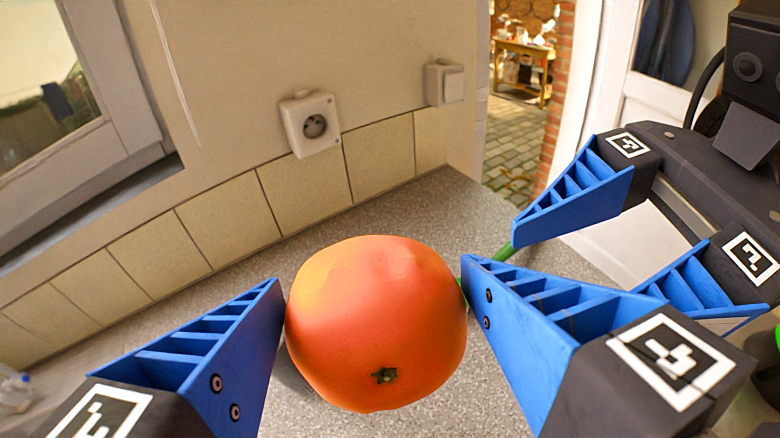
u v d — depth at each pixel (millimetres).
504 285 71
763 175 58
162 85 267
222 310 75
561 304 61
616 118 930
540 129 2783
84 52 221
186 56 267
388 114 498
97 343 324
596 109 1054
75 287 287
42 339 265
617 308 51
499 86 4057
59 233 268
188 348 56
